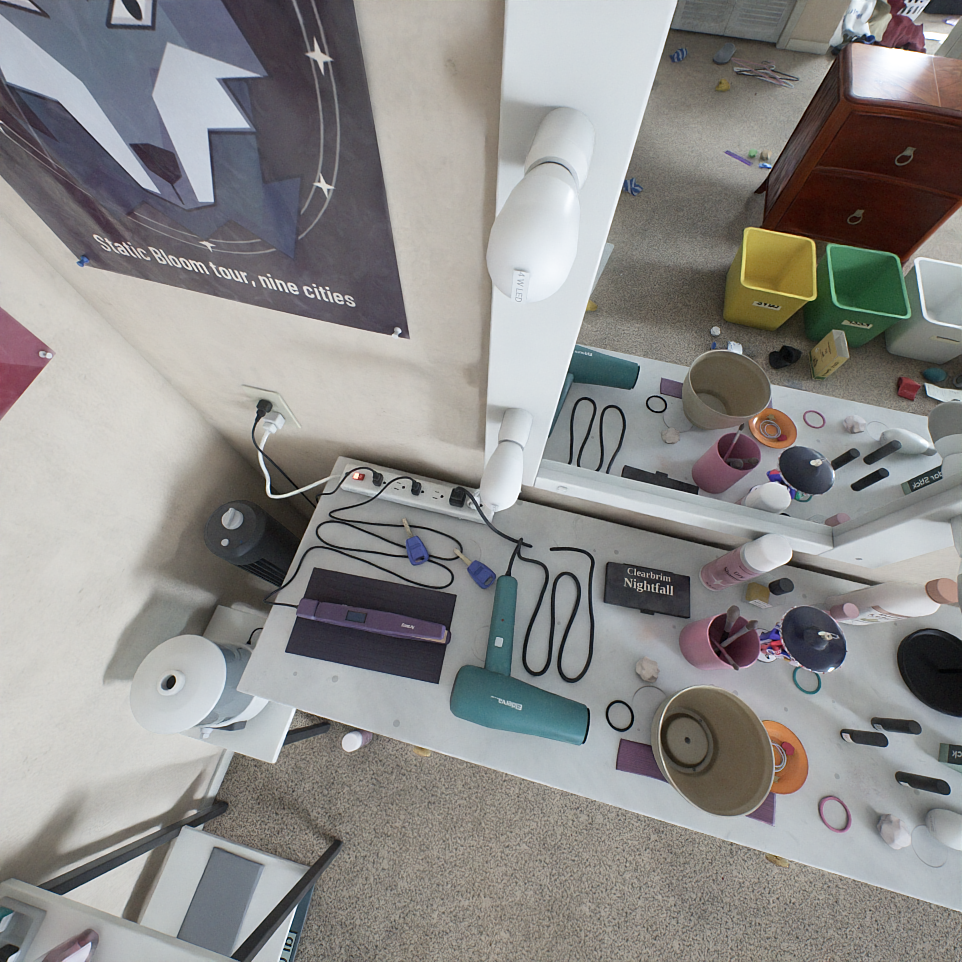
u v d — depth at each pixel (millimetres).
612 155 285
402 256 461
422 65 311
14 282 596
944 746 728
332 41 310
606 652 790
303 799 1410
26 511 678
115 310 693
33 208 536
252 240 491
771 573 850
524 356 473
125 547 869
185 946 737
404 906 1307
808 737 739
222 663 884
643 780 712
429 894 1319
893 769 722
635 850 1366
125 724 979
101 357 734
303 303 561
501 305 419
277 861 1149
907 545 612
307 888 1077
